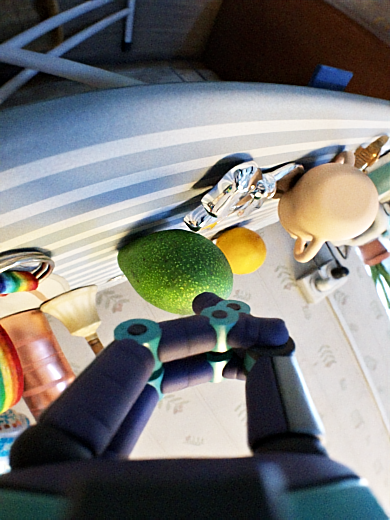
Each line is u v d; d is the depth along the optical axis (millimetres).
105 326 426
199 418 411
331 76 176
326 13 353
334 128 128
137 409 58
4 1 305
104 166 81
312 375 503
